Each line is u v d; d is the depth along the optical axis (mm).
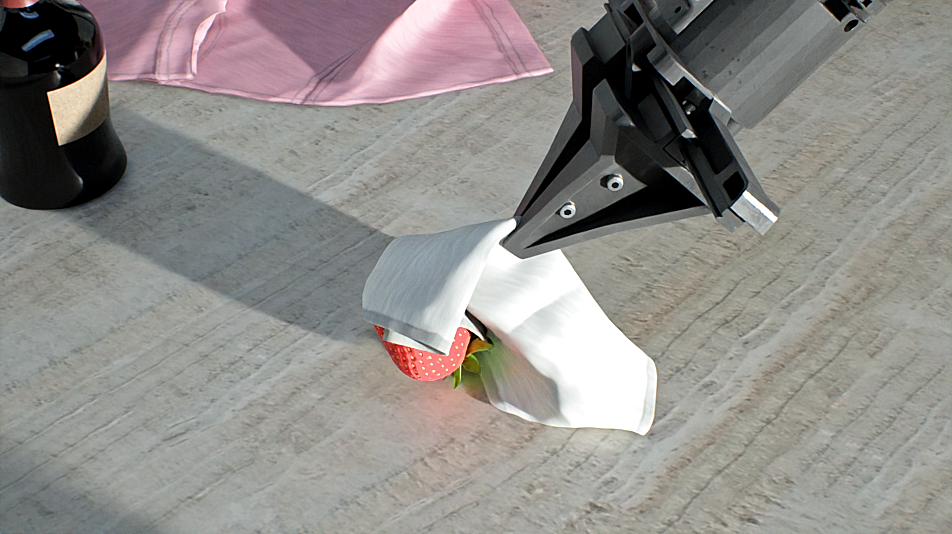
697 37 658
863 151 865
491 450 707
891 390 728
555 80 925
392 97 913
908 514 672
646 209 696
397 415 724
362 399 733
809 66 665
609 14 708
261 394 737
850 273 790
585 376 704
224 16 984
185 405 733
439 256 706
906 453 698
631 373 721
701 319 767
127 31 965
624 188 698
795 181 847
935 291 778
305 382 742
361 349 758
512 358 726
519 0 993
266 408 730
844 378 734
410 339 703
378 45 930
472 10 981
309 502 687
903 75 919
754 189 618
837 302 774
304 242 820
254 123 901
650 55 657
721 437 709
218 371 749
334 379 743
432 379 724
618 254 806
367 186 854
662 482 690
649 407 714
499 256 713
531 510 680
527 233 705
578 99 700
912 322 762
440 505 683
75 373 751
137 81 937
